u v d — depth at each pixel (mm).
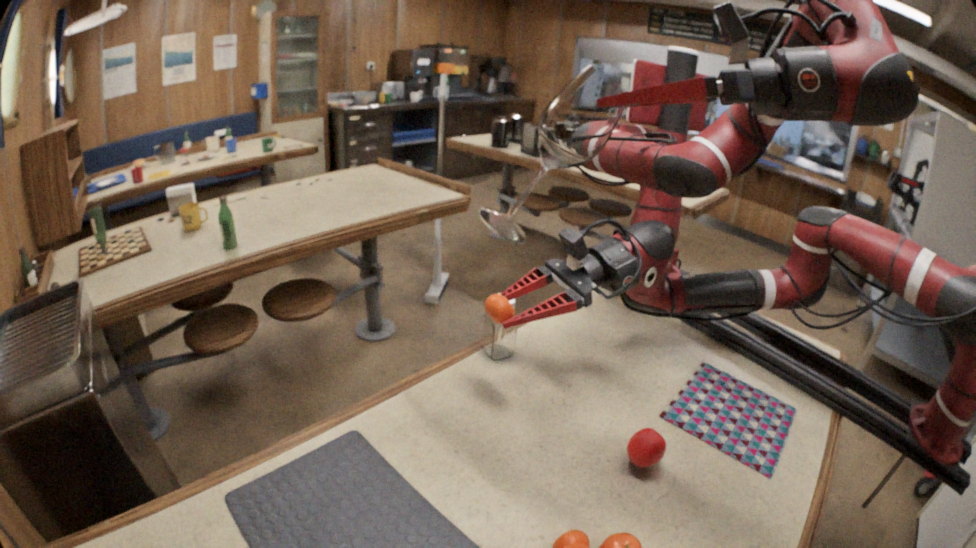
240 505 503
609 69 5644
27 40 734
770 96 356
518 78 5254
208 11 2641
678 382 834
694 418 735
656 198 1067
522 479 617
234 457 1379
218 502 501
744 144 664
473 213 3866
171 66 2626
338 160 3747
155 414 1453
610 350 924
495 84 4920
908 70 257
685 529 529
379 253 3021
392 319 2312
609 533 531
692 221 4235
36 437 406
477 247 3216
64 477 458
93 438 509
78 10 1709
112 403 610
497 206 4083
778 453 645
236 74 3100
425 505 558
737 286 822
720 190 2410
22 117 885
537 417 737
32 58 890
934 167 1359
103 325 884
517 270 2928
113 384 688
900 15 1689
